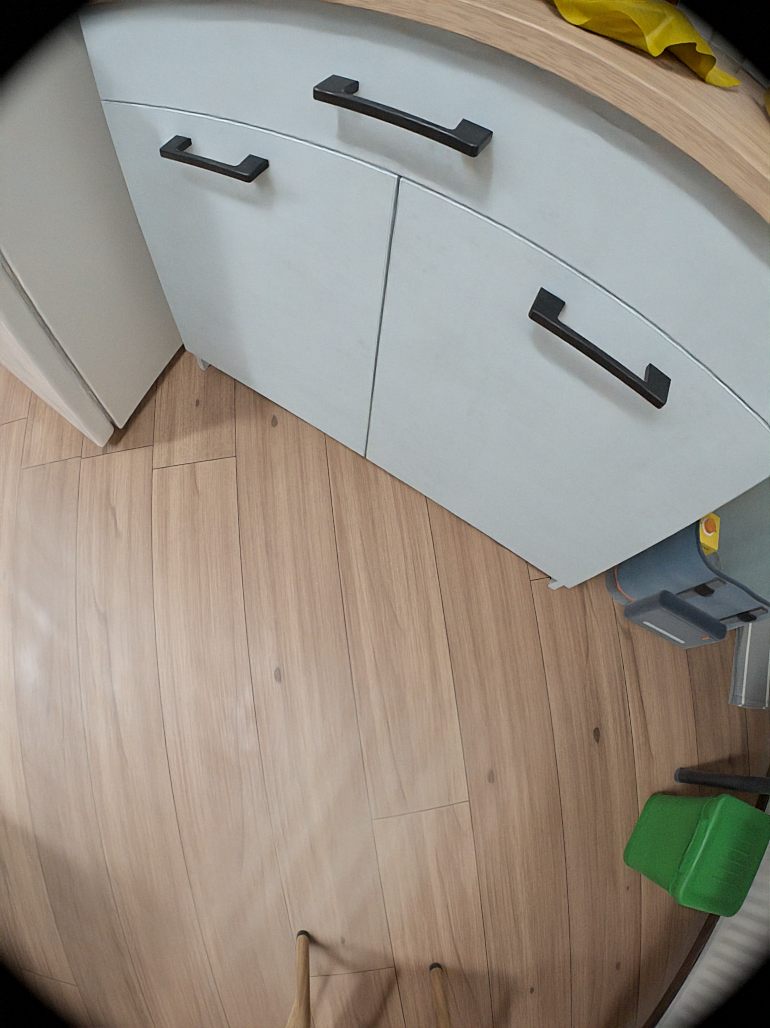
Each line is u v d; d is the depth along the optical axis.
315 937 0.762
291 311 0.654
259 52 0.307
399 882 0.811
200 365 1.046
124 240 0.694
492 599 0.978
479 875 0.824
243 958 0.731
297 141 0.391
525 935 0.786
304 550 0.973
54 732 0.817
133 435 1.007
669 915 0.797
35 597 0.888
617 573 0.939
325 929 0.769
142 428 1.013
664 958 0.760
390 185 0.393
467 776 0.880
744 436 0.378
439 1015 0.581
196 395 1.045
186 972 0.702
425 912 0.795
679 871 0.608
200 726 0.863
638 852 0.788
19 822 0.743
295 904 0.780
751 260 0.249
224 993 0.697
